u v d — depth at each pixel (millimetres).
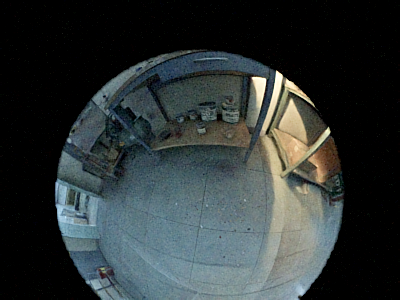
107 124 329
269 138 713
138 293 454
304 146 287
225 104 439
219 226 605
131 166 1035
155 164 900
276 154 646
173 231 659
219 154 765
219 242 572
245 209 597
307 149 273
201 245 590
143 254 644
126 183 958
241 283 410
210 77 246
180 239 631
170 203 729
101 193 1219
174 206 714
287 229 453
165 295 453
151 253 635
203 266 534
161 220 704
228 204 634
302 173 389
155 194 787
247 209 594
